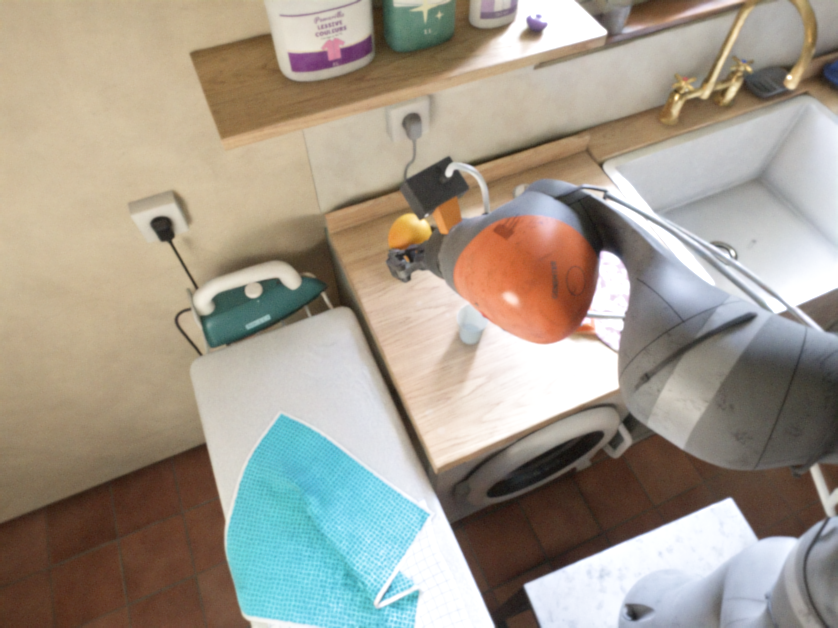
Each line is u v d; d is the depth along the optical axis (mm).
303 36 802
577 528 1819
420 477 1026
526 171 1398
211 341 1154
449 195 669
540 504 1858
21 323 1204
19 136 901
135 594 1709
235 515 986
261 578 932
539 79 1256
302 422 1078
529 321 525
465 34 936
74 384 1431
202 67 884
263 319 1185
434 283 1217
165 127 991
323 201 1276
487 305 549
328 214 1252
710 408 435
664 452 1954
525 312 519
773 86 1552
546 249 518
